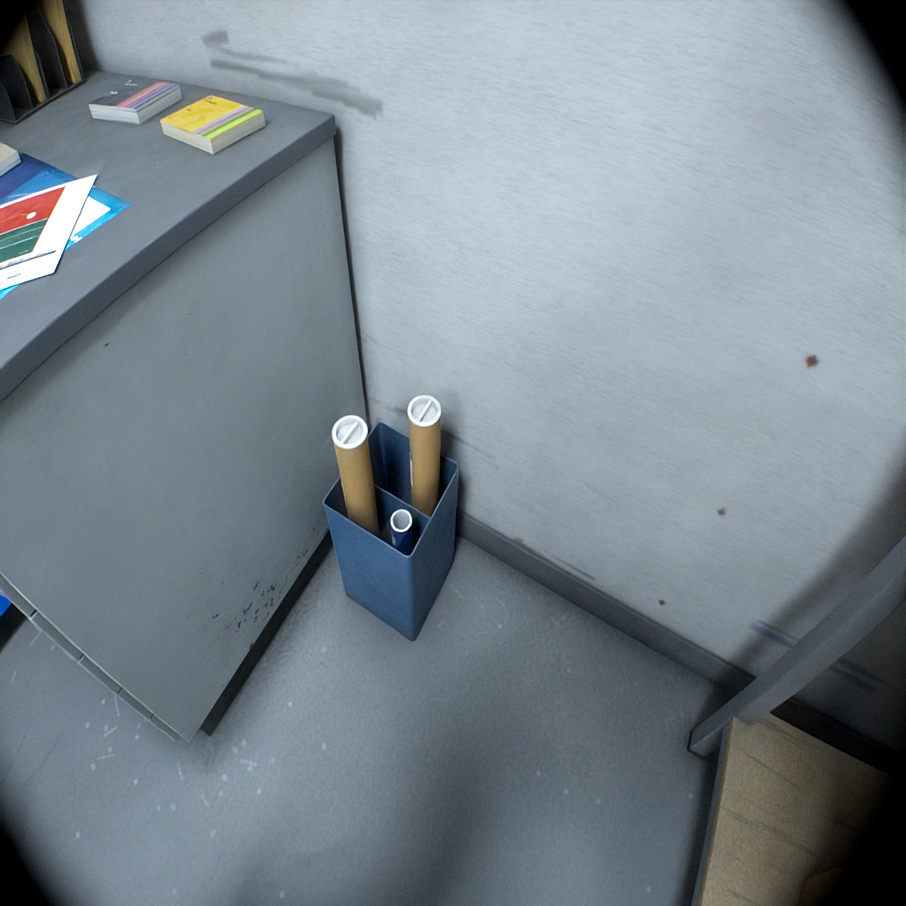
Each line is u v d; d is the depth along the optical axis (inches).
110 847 34.84
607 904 34.03
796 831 28.97
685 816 37.34
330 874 35.17
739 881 27.64
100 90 35.36
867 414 23.49
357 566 41.95
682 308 26.31
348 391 43.04
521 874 35.39
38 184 25.69
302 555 44.59
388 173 31.43
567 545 43.90
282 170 27.50
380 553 37.76
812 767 31.29
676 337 27.46
